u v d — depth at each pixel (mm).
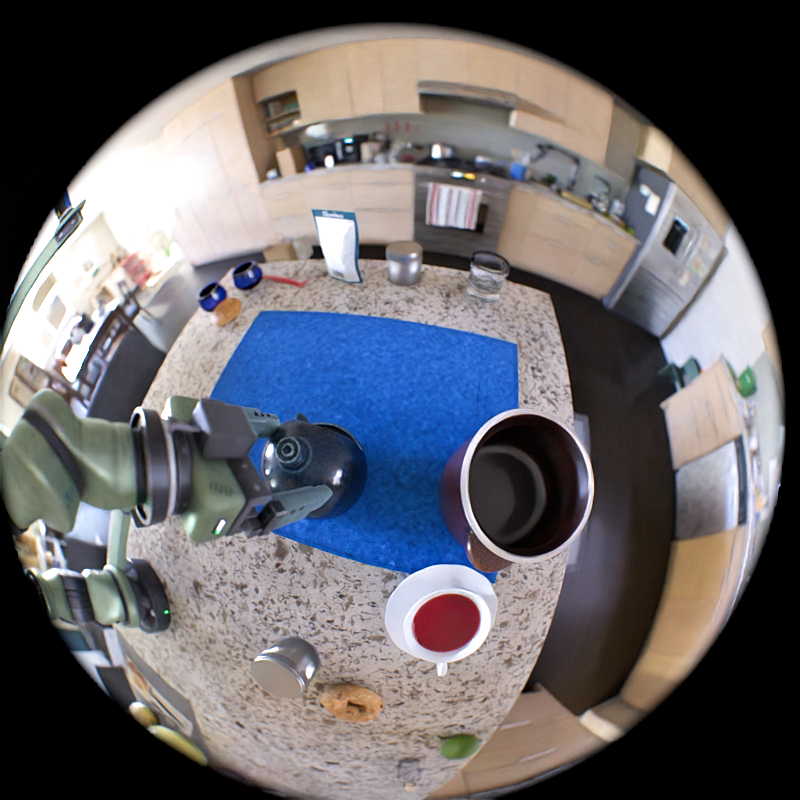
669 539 845
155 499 81
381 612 265
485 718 155
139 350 491
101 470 56
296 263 575
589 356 1501
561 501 251
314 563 296
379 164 1243
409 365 409
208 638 225
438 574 274
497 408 371
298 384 405
